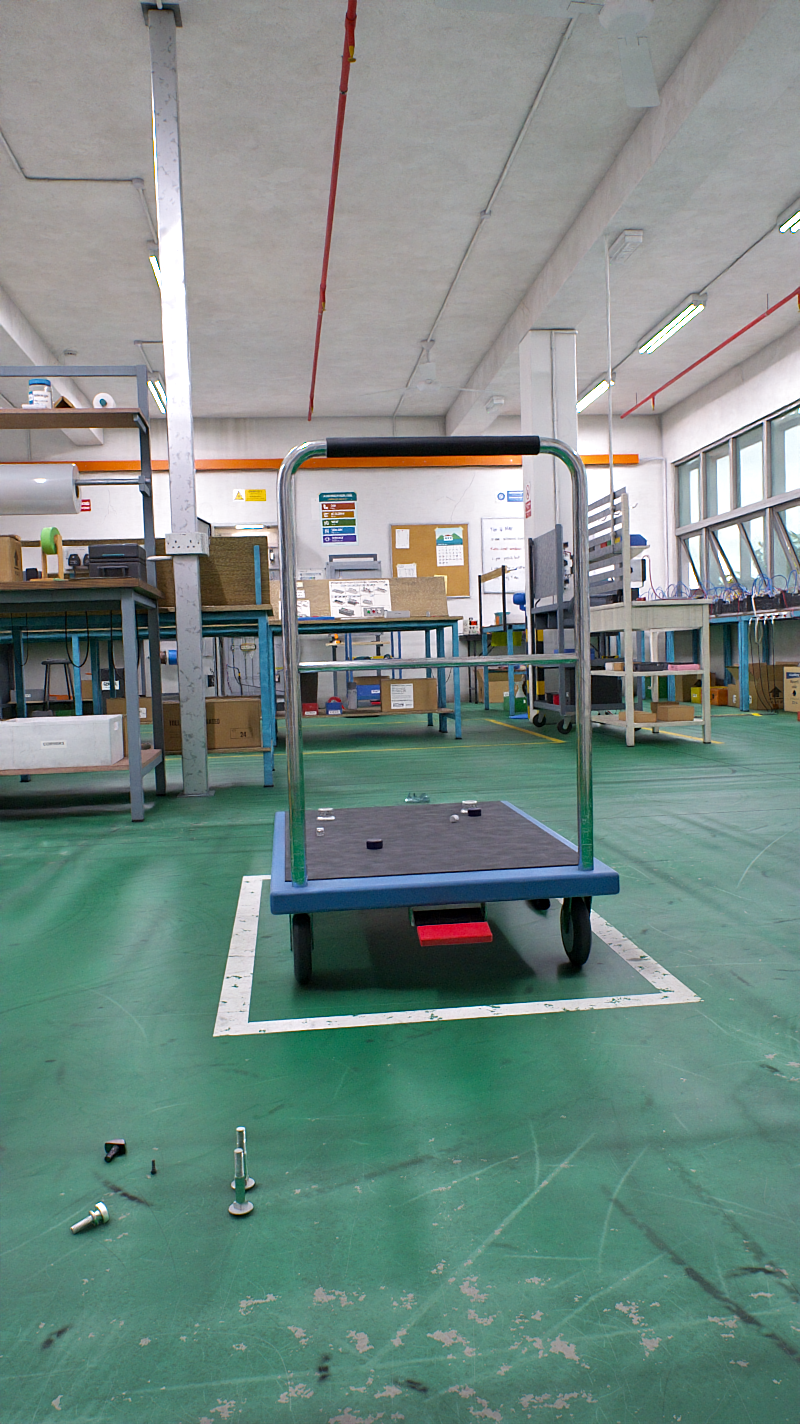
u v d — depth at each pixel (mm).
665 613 5916
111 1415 793
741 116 4710
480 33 4488
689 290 7834
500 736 6967
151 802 4261
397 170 5734
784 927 2085
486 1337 869
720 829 3208
